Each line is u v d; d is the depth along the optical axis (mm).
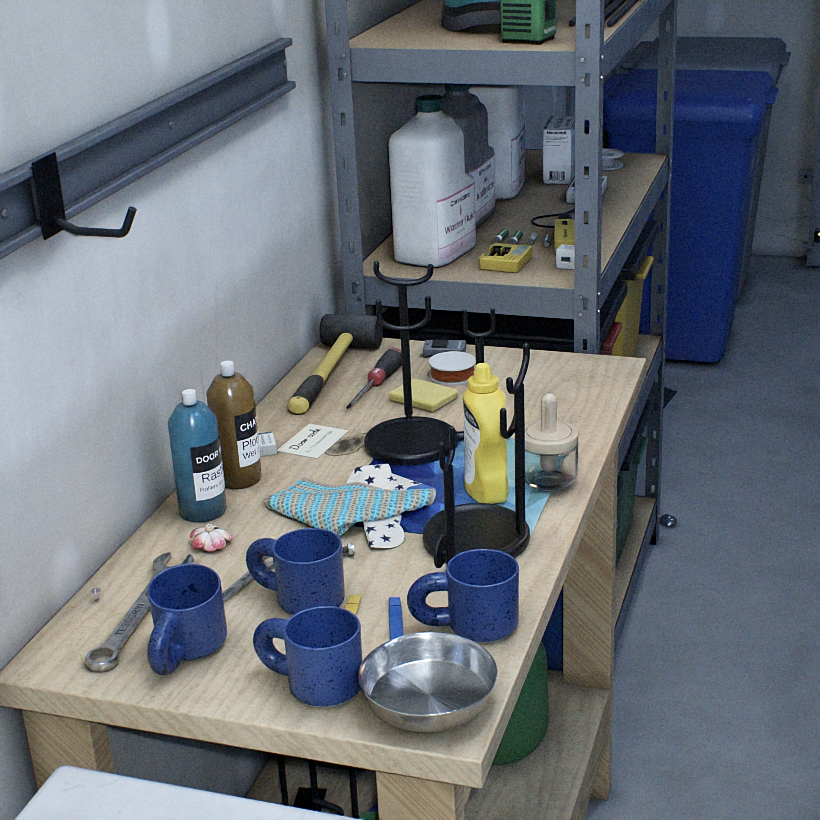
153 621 1606
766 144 5108
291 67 2272
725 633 3182
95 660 1622
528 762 2404
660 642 3160
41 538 1675
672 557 3490
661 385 3360
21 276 1586
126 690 1567
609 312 2637
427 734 1473
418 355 2411
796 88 5224
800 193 5380
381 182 2751
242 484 1989
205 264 2034
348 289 2512
